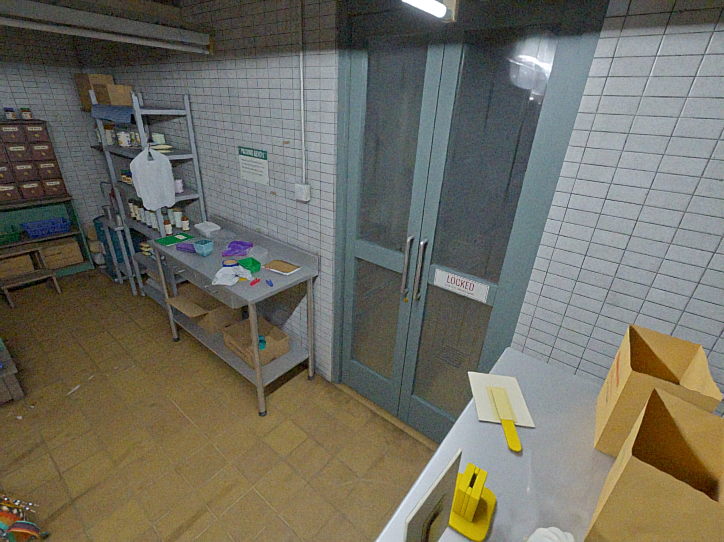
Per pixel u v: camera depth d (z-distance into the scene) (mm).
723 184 950
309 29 1645
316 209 1997
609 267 1178
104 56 3120
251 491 1749
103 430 2027
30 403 2177
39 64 3304
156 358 2599
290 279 2001
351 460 1926
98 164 3895
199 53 2235
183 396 2282
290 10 1680
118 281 3618
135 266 3250
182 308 2440
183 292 2942
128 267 3271
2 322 2912
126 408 2175
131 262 3523
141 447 1940
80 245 3867
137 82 2881
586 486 458
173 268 2246
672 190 1019
